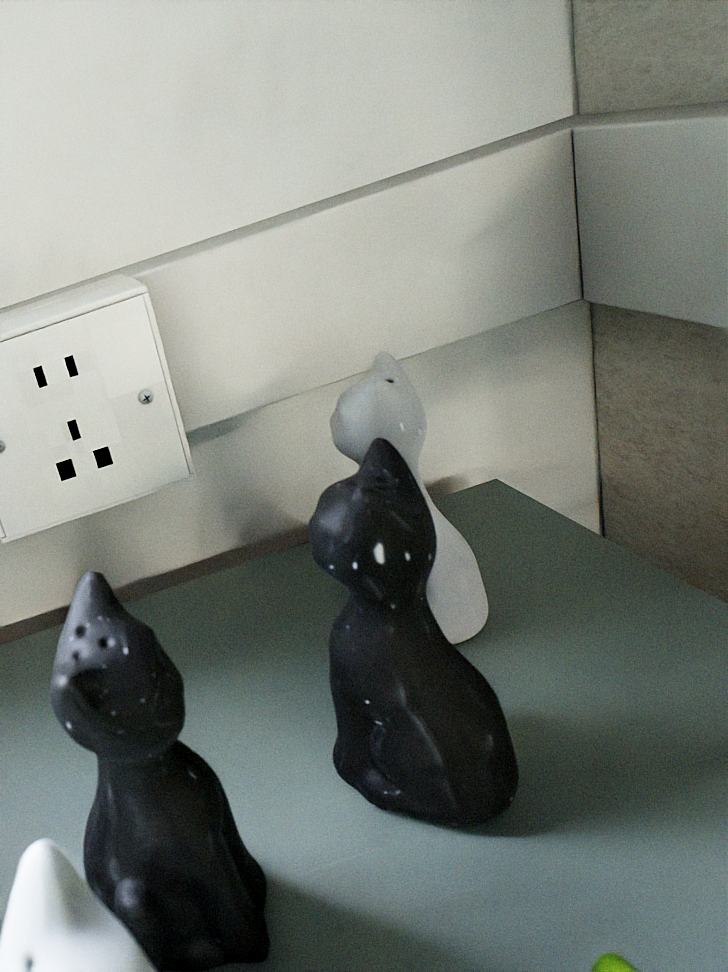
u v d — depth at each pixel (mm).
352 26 289
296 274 291
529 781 203
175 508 346
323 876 197
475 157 288
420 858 193
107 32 281
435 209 289
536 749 211
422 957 173
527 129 308
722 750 195
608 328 326
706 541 312
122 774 172
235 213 307
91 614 172
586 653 235
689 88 258
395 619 190
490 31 295
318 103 297
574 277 303
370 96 298
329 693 251
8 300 309
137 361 257
